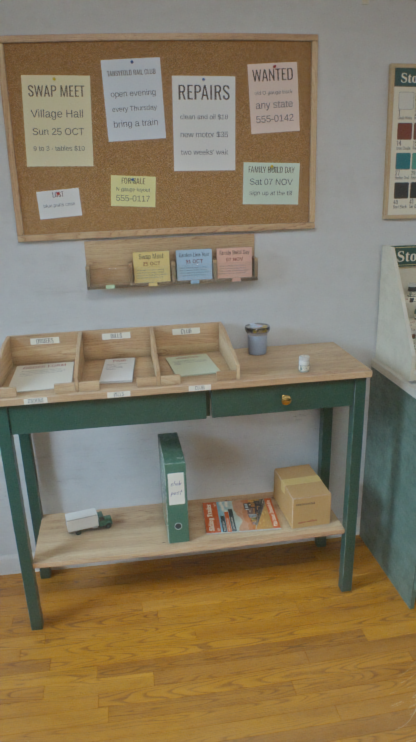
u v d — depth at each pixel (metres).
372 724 1.614
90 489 2.264
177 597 2.168
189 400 1.830
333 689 1.740
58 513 2.240
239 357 2.043
